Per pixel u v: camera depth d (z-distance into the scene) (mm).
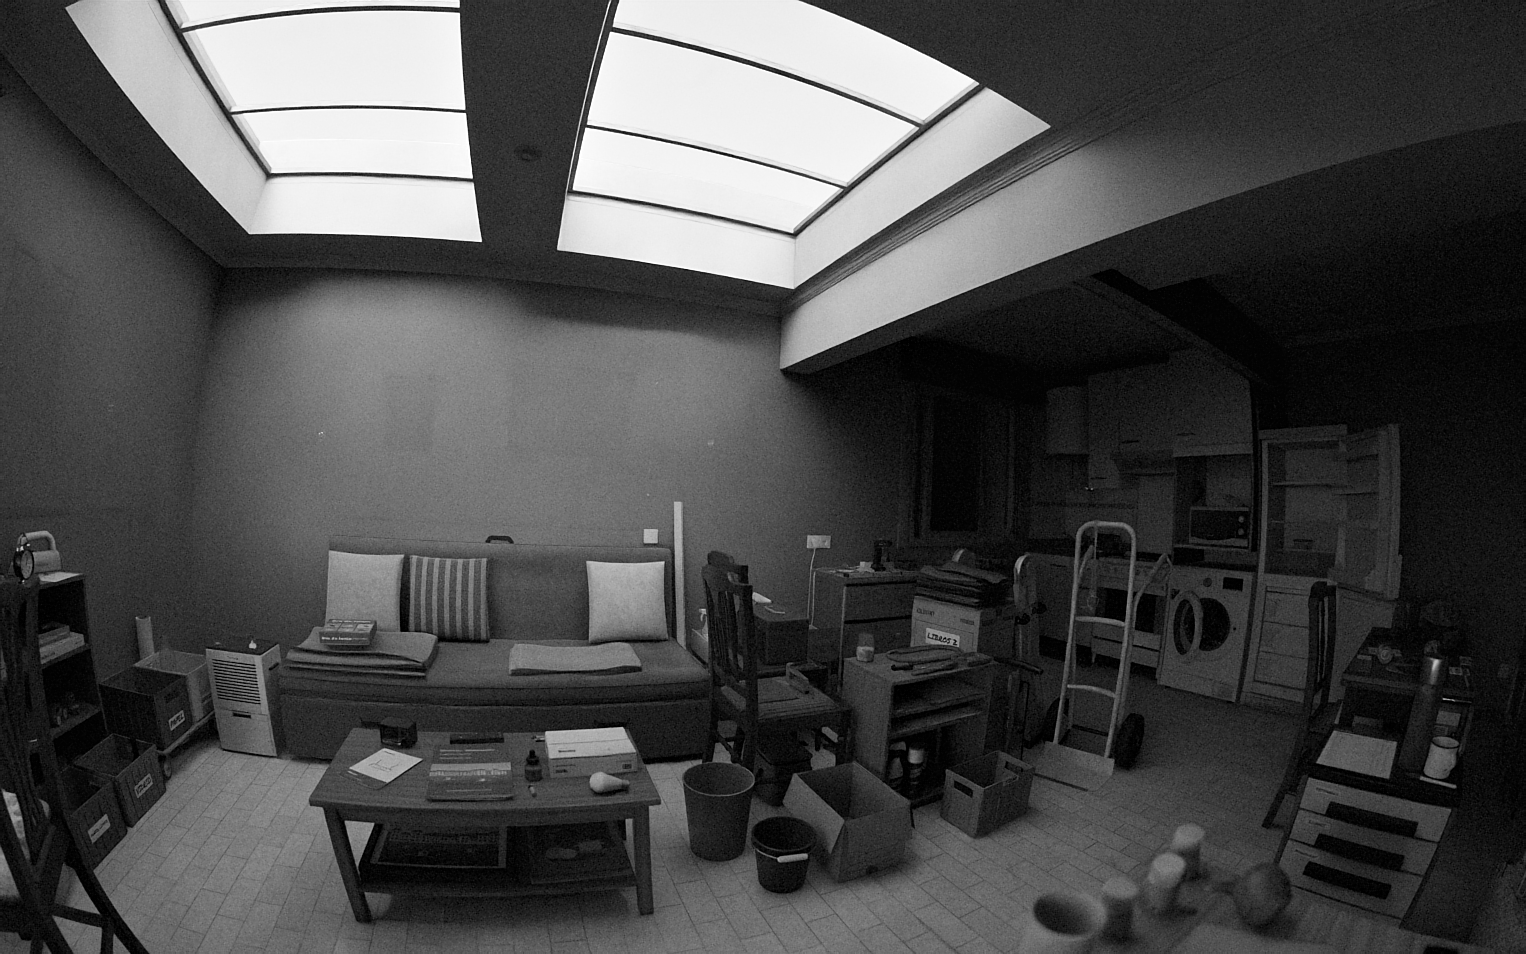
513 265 2784
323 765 1635
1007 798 1738
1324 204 870
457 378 2721
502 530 2822
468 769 1236
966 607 2285
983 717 2078
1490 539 1357
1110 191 1357
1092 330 3378
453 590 2387
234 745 1456
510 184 1937
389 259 2494
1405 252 1318
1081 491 4535
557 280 2930
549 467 2935
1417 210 758
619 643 2531
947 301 2102
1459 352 1552
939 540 4036
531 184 1955
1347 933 240
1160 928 385
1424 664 631
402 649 2002
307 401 2354
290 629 2279
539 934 1098
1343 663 1851
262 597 2212
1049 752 2282
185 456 1932
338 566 2179
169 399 1734
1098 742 2386
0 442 565
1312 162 770
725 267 2999
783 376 3527
